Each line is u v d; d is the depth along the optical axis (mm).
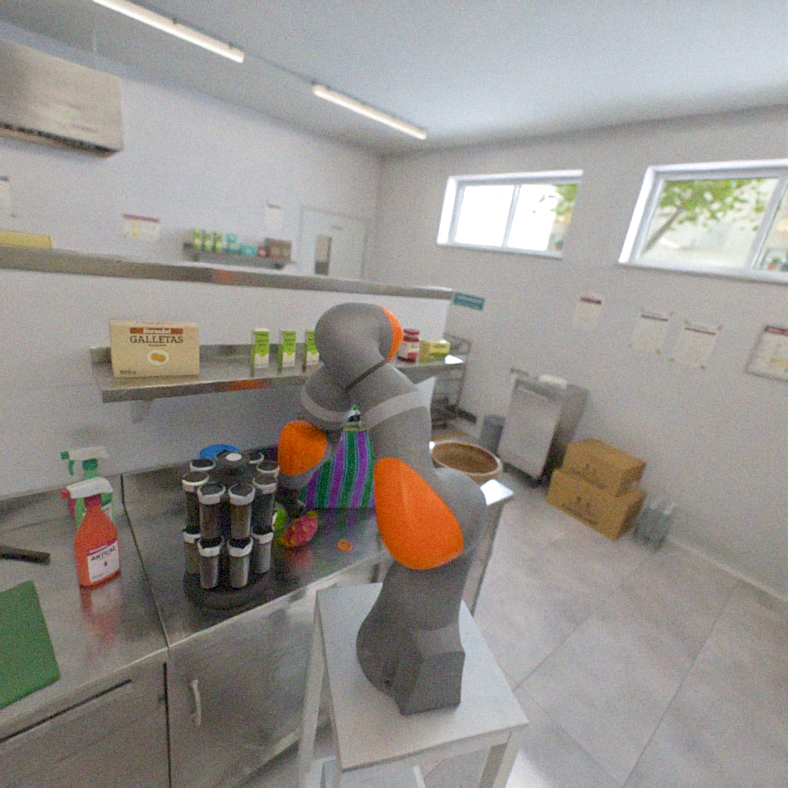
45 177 3316
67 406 1112
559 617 2209
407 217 4914
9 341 993
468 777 1455
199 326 1259
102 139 2730
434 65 2594
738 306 2653
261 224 4504
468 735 765
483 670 893
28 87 2447
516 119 3285
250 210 4384
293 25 2372
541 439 3315
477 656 923
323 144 4640
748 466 2690
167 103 3648
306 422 1097
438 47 2370
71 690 758
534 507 3229
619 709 1772
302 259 4940
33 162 3245
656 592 2506
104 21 2683
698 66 2161
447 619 802
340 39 2449
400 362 1591
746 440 2685
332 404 951
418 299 1801
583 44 2121
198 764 1119
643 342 3092
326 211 4922
